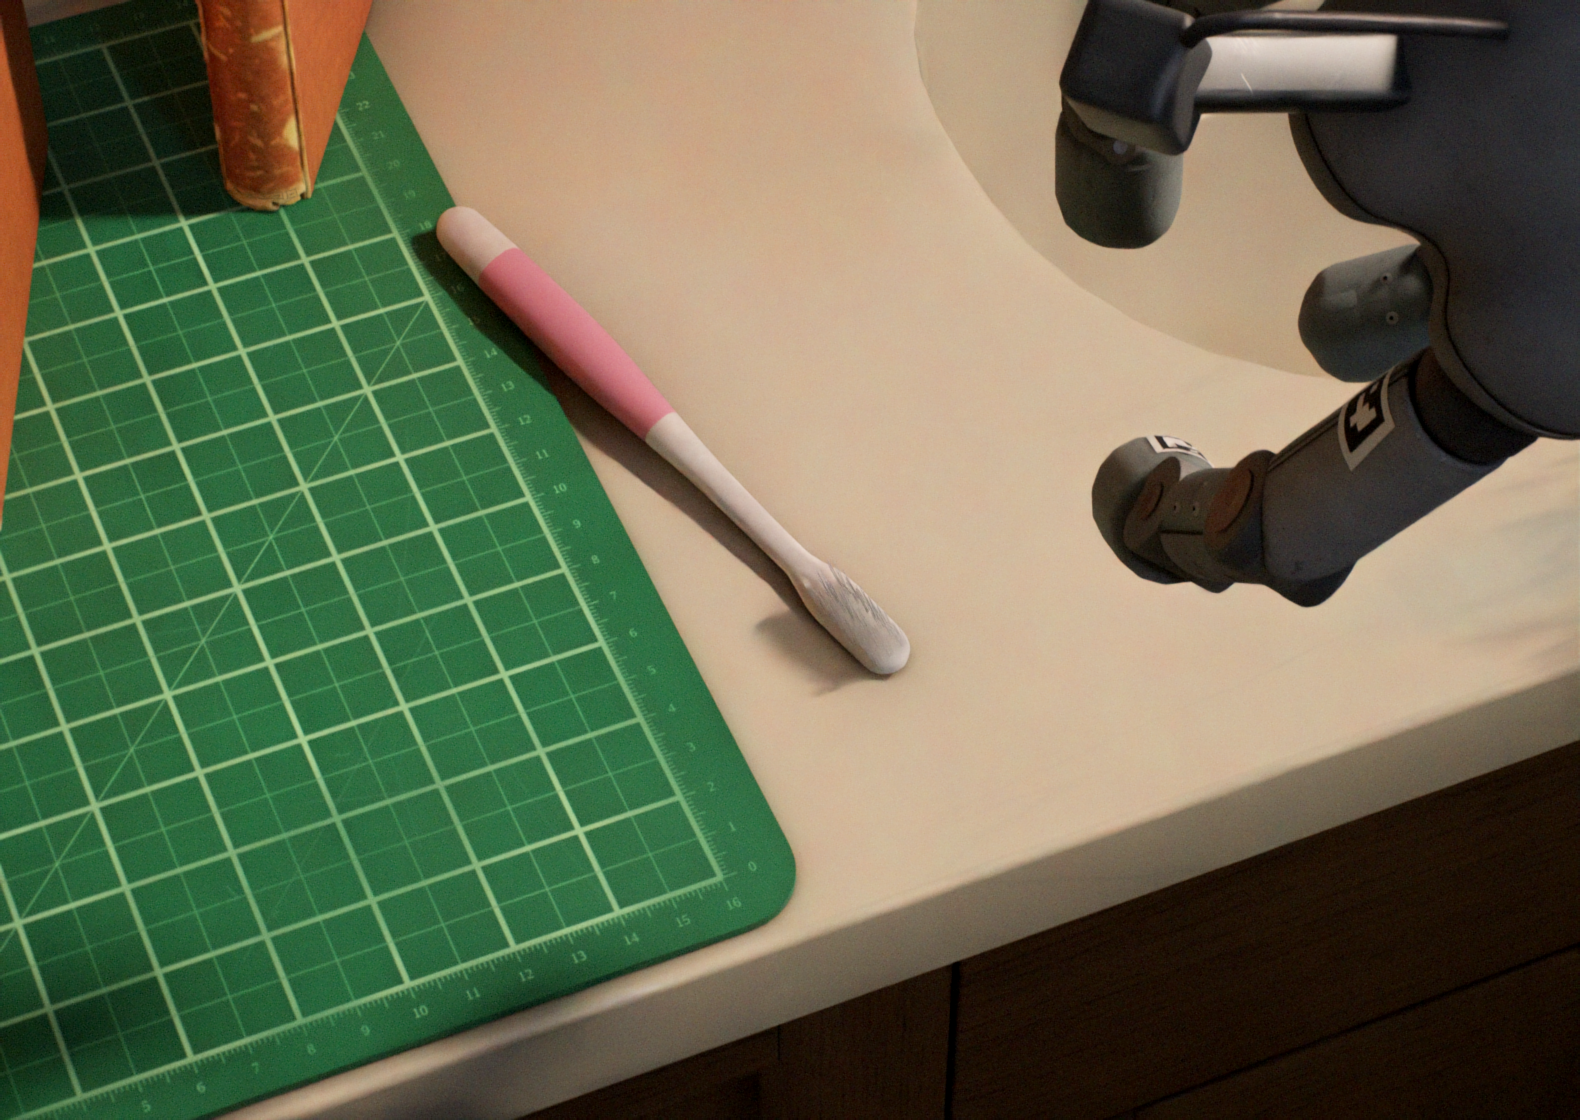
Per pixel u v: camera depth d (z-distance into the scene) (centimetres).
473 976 89.0
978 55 118.9
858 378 101.9
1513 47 61.2
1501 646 96.4
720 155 107.3
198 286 103.2
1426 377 65.5
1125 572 97.7
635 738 93.6
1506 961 110.2
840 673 95.4
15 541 97.2
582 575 96.9
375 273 103.6
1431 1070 113.1
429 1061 87.9
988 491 99.4
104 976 88.8
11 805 91.9
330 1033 87.9
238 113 102.5
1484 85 61.5
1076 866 93.0
